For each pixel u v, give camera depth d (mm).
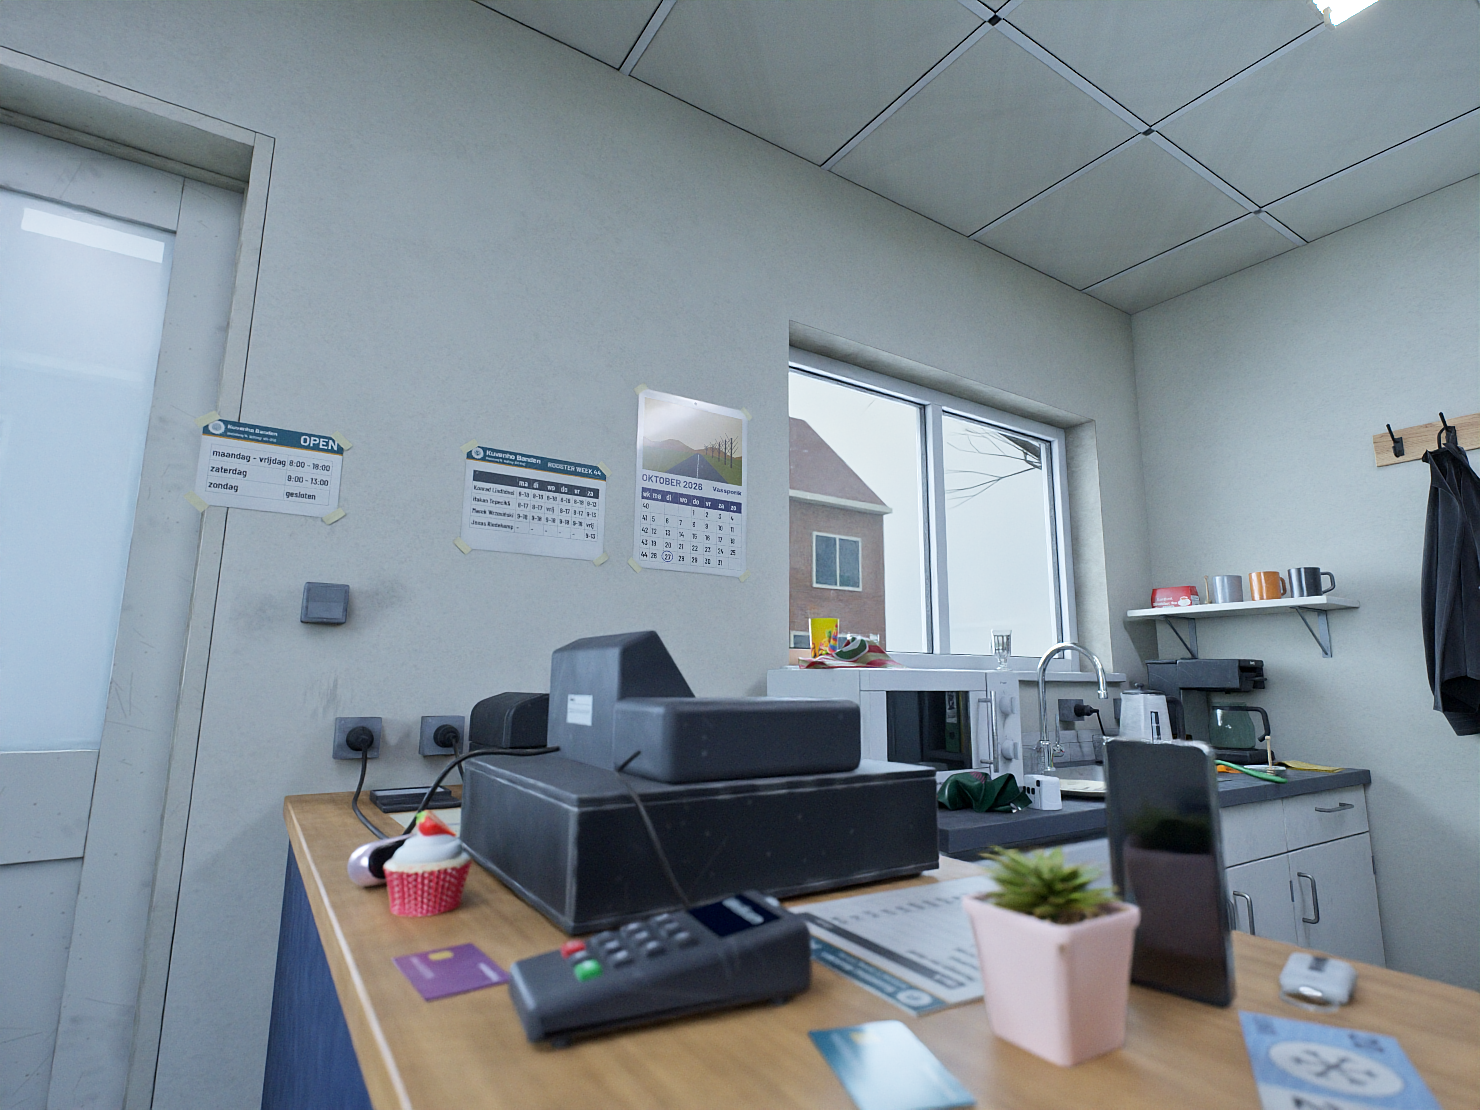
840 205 2210
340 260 1437
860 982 486
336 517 1372
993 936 418
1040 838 1514
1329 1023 437
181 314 1419
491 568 1514
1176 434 2844
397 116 1534
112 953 1246
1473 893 2049
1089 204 2347
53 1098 1186
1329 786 2081
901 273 2316
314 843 892
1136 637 2752
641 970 423
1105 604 2693
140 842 1284
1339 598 2244
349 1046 553
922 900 671
